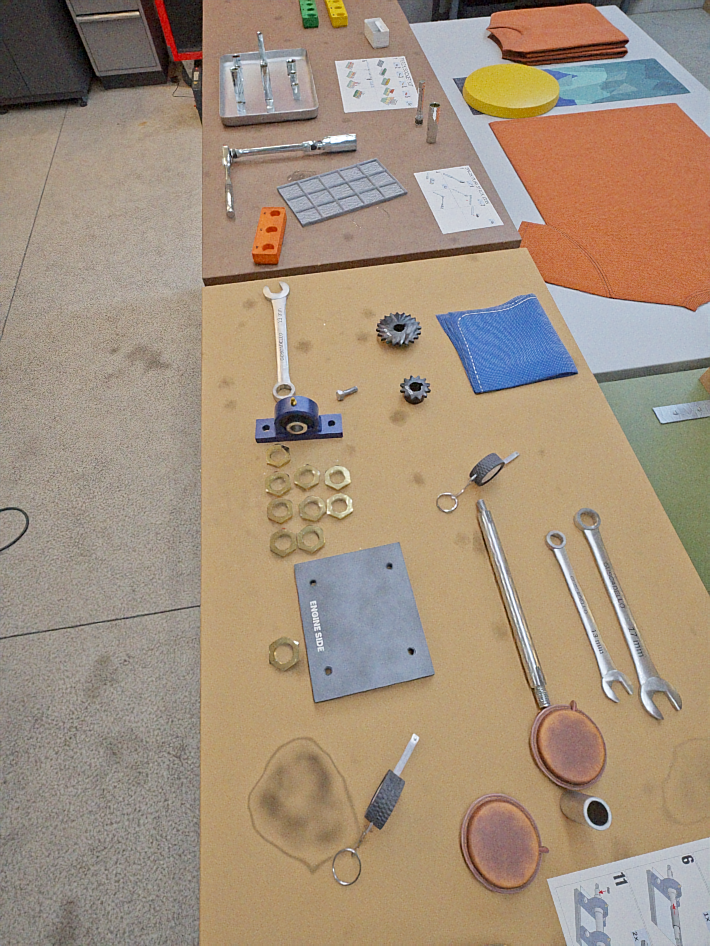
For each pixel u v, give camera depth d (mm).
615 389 774
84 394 1810
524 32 1381
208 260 799
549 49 1313
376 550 530
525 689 469
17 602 1423
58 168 2586
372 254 798
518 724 454
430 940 381
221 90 1066
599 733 433
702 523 657
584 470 588
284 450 603
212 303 747
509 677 474
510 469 591
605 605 507
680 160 1087
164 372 1856
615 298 874
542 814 419
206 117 1035
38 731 1254
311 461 602
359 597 504
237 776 438
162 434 1712
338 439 617
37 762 1219
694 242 944
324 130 998
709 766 435
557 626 498
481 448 607
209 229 840
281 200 879
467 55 1382
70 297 2078
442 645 490
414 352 689
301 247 811
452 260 787
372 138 979
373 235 823
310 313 732
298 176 916
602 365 799
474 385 649
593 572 525
